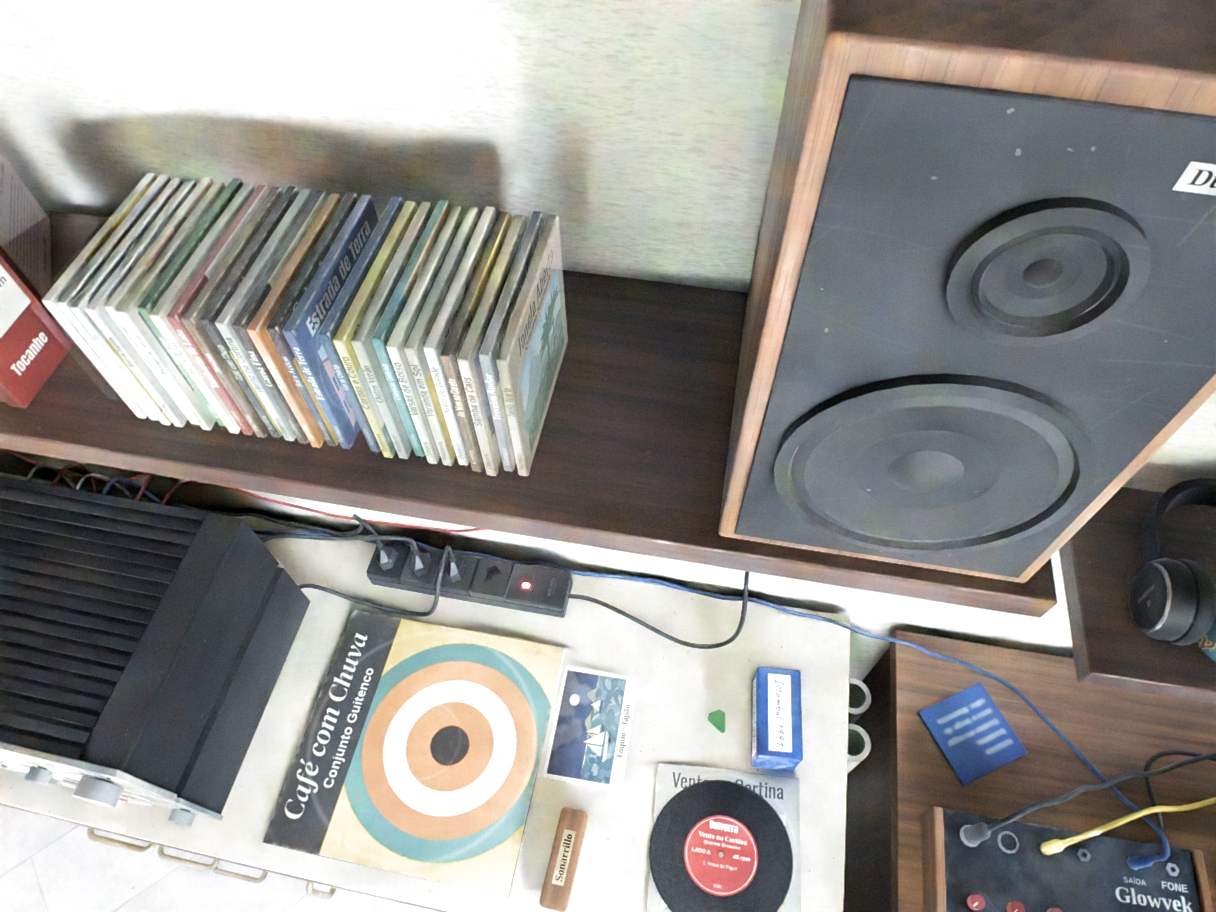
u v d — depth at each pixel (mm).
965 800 982
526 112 558
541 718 1020
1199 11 248
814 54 275
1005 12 246
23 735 764
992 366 336
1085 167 254
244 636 946
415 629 1090
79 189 703
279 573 1011
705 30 486
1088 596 689
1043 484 393
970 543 446
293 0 518
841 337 339
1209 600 610
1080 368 328
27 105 631
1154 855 853
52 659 809
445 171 614
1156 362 317
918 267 301
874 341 338
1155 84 231
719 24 482
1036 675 1073
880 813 1077
